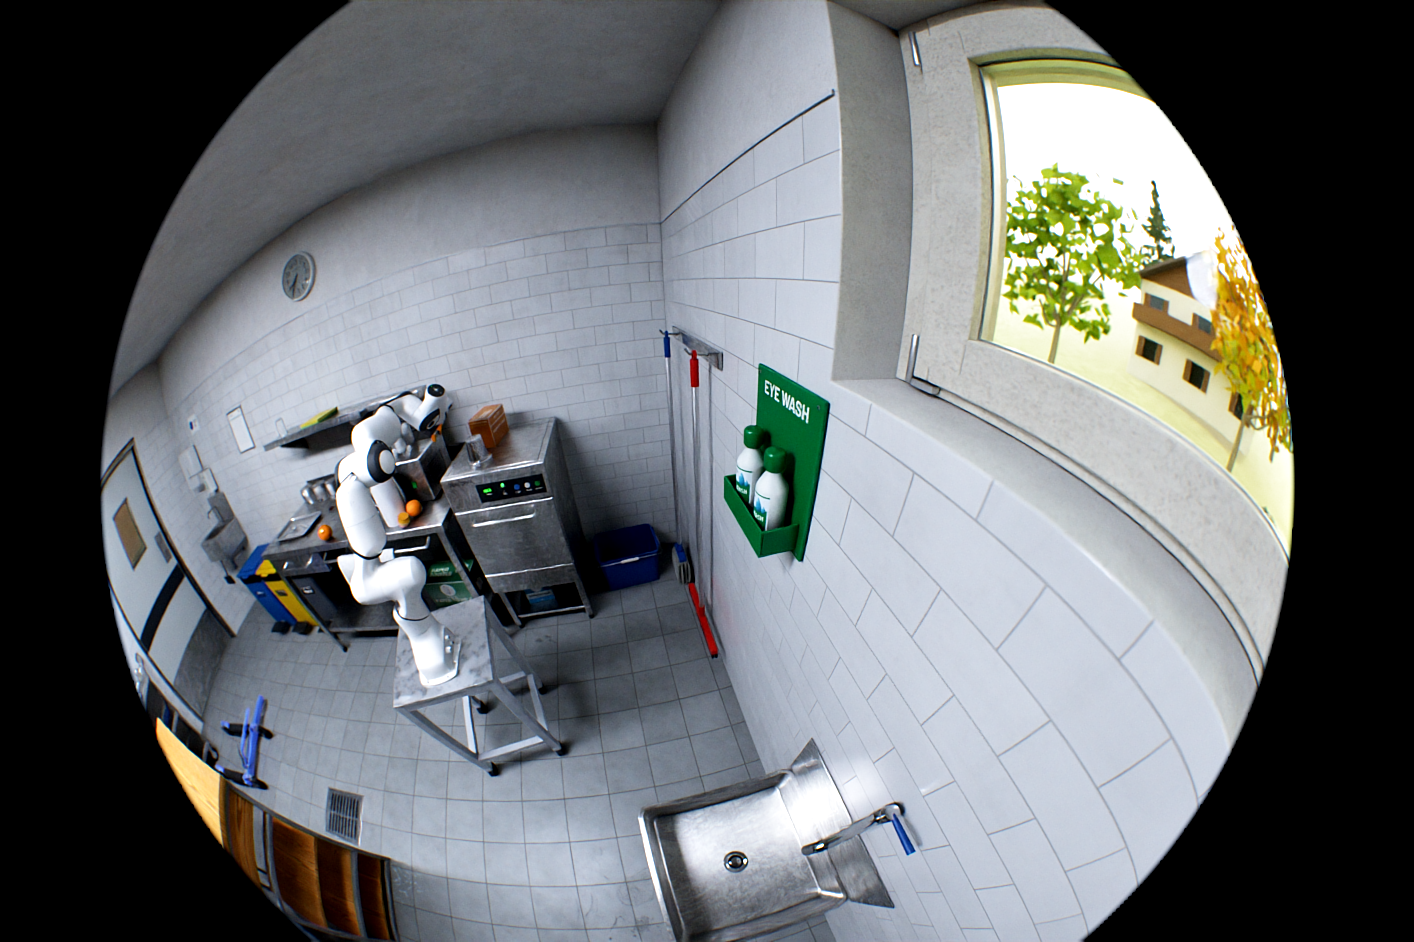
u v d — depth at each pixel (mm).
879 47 219
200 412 833
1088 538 184
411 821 815
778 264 573
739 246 710
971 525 300
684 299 1282
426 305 1331
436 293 1320
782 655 885
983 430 362
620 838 966
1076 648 174
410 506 1279
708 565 1677
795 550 706
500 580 1610
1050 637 203
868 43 216
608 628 1902
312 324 1102
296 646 1412
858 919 435
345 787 806
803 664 757
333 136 381
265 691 1006
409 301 1287
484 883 680
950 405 436
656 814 880
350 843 559
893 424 397
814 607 677
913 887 301
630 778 1199
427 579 1610
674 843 837
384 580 722
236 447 1125
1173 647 79
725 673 1654
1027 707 215
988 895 152
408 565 767
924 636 376
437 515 1333
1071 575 187
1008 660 248
